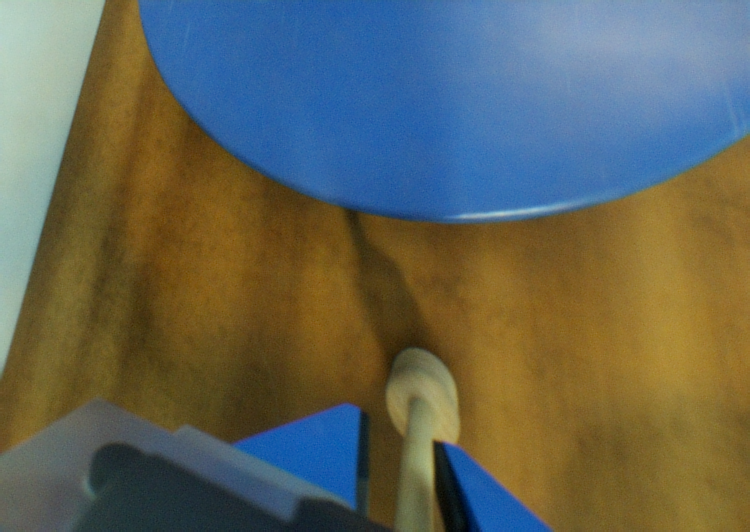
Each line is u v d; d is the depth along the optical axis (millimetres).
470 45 109
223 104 137
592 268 142
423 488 91
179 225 216
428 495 90
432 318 156
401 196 104
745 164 135
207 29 152
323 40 129
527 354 141
